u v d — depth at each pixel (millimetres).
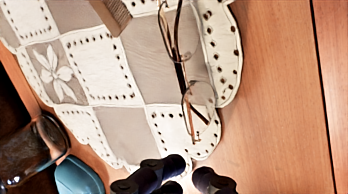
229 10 297
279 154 348
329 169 321
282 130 331
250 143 365
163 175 171
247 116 348
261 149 360
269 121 335
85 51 454
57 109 592
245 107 344
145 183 160
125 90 448
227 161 402
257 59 307
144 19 366
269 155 357
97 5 390
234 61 320
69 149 664
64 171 647
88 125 560
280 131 333
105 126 534
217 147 400
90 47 444
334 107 285
